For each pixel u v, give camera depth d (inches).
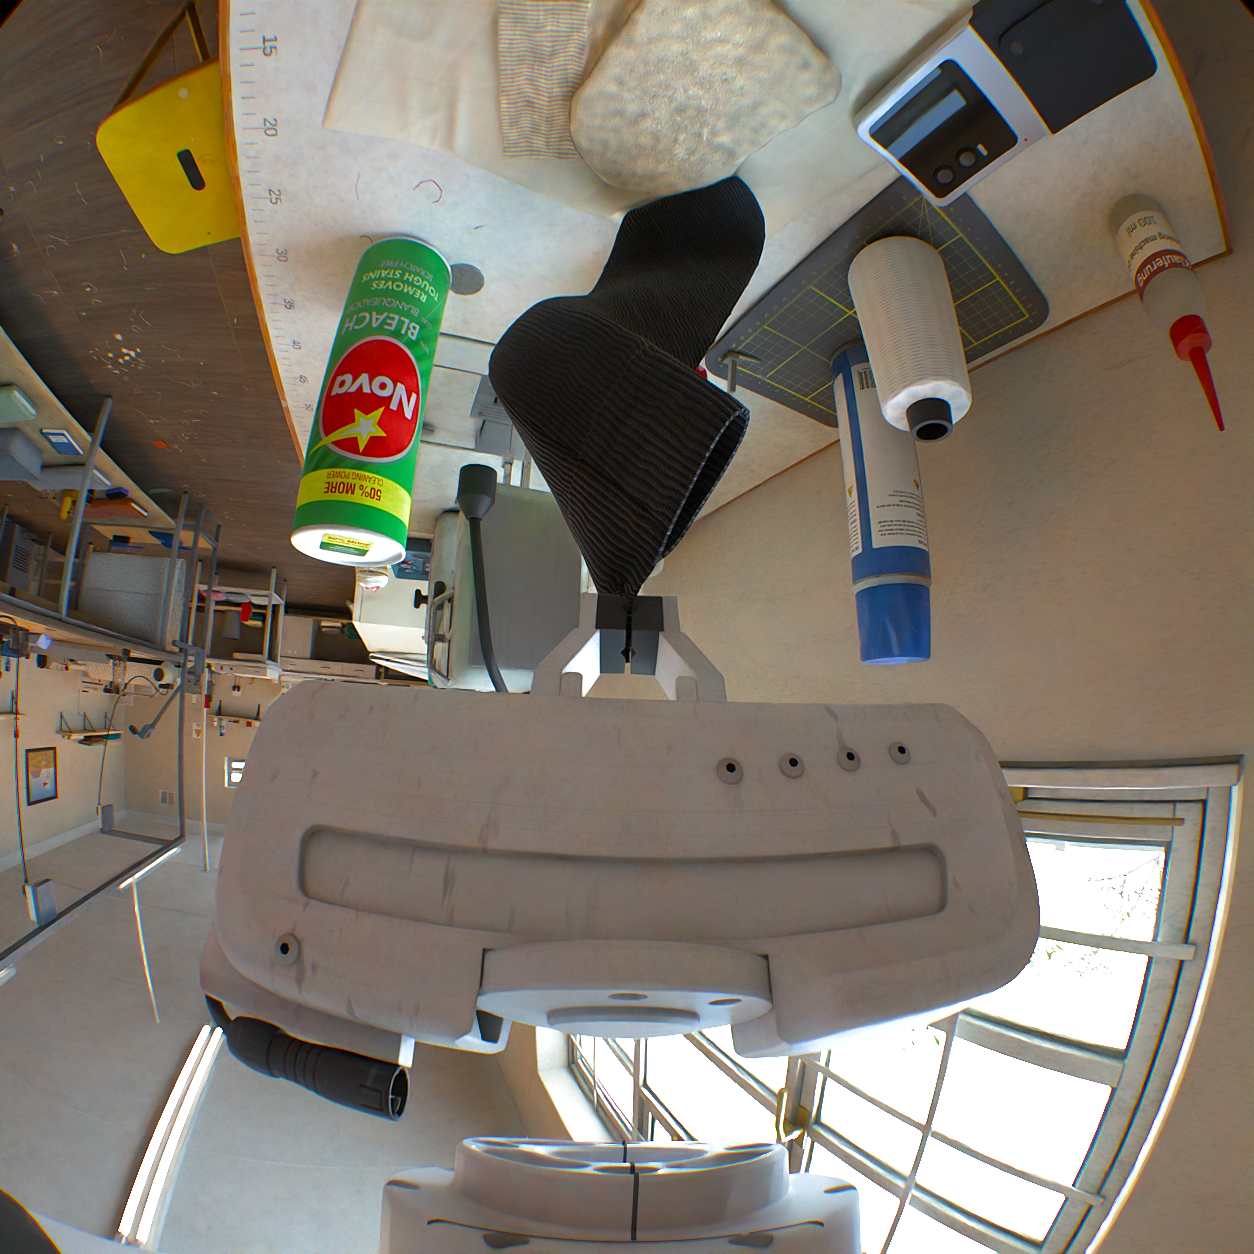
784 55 4.95
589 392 5.87
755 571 24.39
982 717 13.32
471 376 15.48
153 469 72.75
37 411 33.05
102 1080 32.88
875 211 8.41
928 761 4.41
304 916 3.18
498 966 3.02
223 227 16.56
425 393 10.51
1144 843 10.64
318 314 11.61
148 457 67.93
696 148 7.28
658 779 4.26
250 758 4.05
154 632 86.55
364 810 3.86
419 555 34.59
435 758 4.26
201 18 9.80
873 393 12.45
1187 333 4.84
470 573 14.66
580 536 6.65
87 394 44.40
